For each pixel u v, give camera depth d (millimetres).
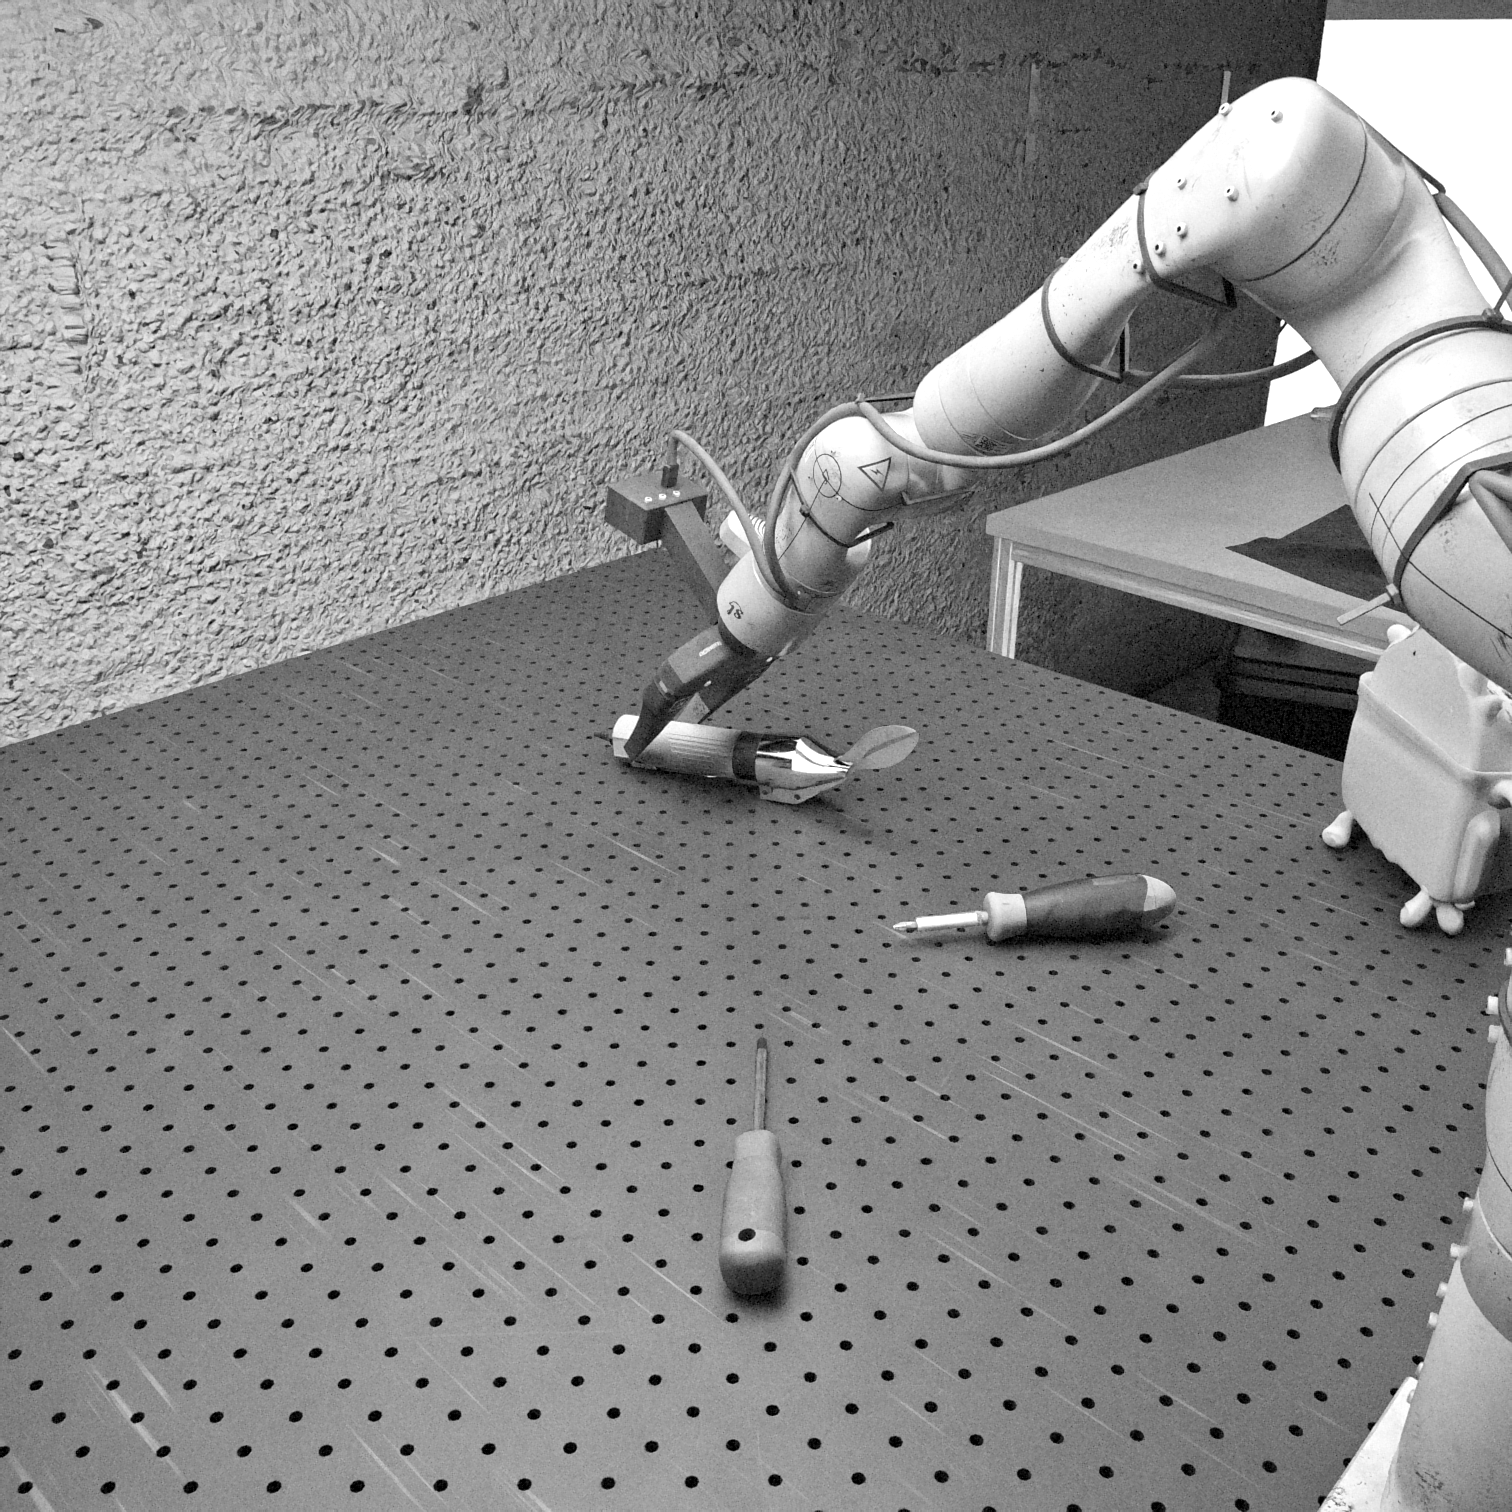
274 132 1587
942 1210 744
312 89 1595
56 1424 624
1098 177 2740
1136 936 977
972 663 1421
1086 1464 607
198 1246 721
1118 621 3342
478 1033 881
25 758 1231
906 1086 835
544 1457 611
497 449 1939
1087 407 2956
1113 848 1086
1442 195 677
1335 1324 674
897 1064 853
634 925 991
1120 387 3024
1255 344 3393
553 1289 698
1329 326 684
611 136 1909
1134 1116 810
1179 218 680
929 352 2530
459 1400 637
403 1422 627
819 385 2351
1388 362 587
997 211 2551
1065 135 2623
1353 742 1054
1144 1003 907
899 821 1126
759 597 1006
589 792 1172
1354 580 1974
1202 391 3273
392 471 1833
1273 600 1948
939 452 850
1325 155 631
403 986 926
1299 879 1044
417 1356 659
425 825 1122
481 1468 606
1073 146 2655
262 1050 868
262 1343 666
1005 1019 893
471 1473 604
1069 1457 610
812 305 2283
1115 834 1106
